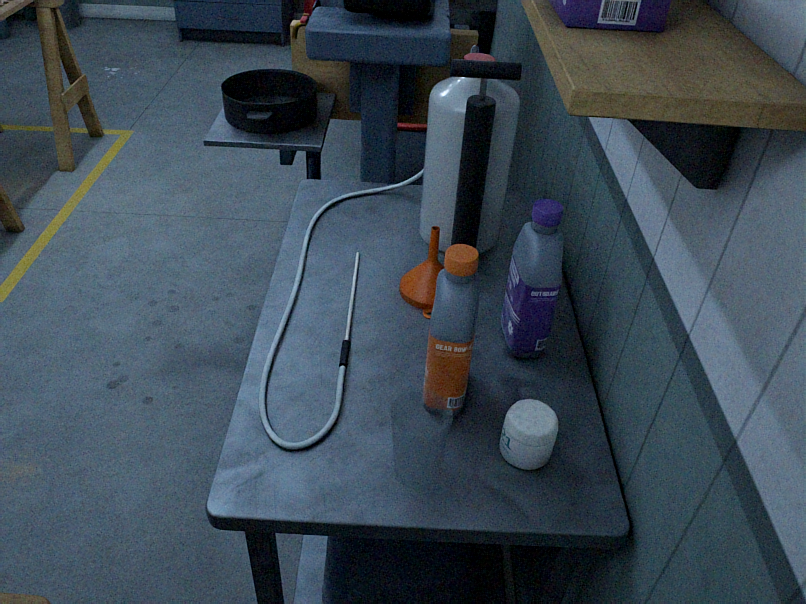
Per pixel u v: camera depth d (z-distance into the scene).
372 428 0.888
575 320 1.084
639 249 0.833
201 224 2.697
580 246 1.106
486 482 0.830
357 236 1.240
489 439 0.884
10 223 2.556
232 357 2.118
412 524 0.779
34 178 2.919
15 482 1.717
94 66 3.971
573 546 0.794
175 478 1.757
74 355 2.088
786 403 0.502
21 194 2.811
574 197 1.160
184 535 1.630
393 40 1.378
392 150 1.727
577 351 1.026
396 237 1.244
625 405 0.853
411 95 1.780
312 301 1.087
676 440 0.694
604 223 0.982
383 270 1.162
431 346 0.841
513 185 1.798
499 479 0.835
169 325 2.220
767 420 0.527
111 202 2.794
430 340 0.837
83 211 2.731
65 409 1.917
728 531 0.576
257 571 0.911
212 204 2.819
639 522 0.781
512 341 0.994
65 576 1.529
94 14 4.689
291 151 1.584
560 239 0.911
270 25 4.272
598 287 0.995
